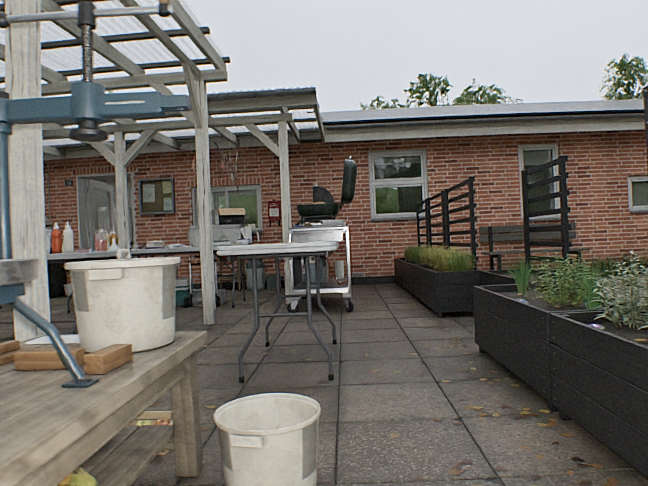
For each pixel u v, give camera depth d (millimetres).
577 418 1639
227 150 7925
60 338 984
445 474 1448
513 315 2274
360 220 7840
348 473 1488
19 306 967
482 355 2879
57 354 1121
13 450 657
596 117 7156
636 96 25089
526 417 1862
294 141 7472
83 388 962
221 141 7521
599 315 1830
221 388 2459
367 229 7837
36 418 789
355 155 7835
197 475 1492
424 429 1808
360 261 7850
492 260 7606
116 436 1460
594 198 7670
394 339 3473
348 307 4856
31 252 1763
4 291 795
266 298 6445
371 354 3052
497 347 2540
